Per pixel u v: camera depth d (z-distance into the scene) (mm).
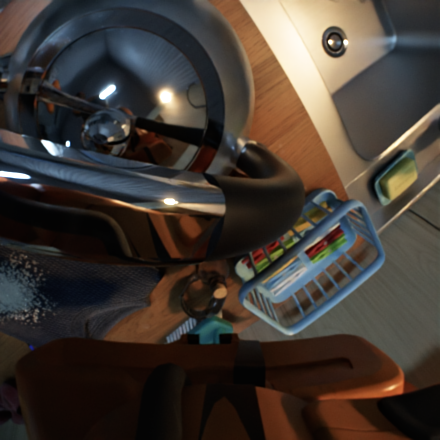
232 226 57
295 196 84
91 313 357
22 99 117
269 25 281
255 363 96
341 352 128
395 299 355
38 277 291
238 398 53
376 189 423
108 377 86
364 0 516
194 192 51
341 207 301
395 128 425
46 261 280
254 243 67
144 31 117
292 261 418
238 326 481
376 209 467
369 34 564
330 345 140
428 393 56
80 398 82
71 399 82
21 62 117
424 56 495
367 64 603
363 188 434
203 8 140
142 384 98
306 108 343
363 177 423
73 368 90
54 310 329
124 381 87
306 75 321
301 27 529
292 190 84
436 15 423
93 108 114
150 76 118
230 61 150
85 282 315
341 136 376
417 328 305
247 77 171
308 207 382
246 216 60
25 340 343
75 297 326
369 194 445
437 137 425
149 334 438
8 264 265
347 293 378
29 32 118
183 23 126
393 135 419
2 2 705
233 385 59
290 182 90
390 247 418
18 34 199
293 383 100
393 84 504
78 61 109
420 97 429
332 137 373
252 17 273
